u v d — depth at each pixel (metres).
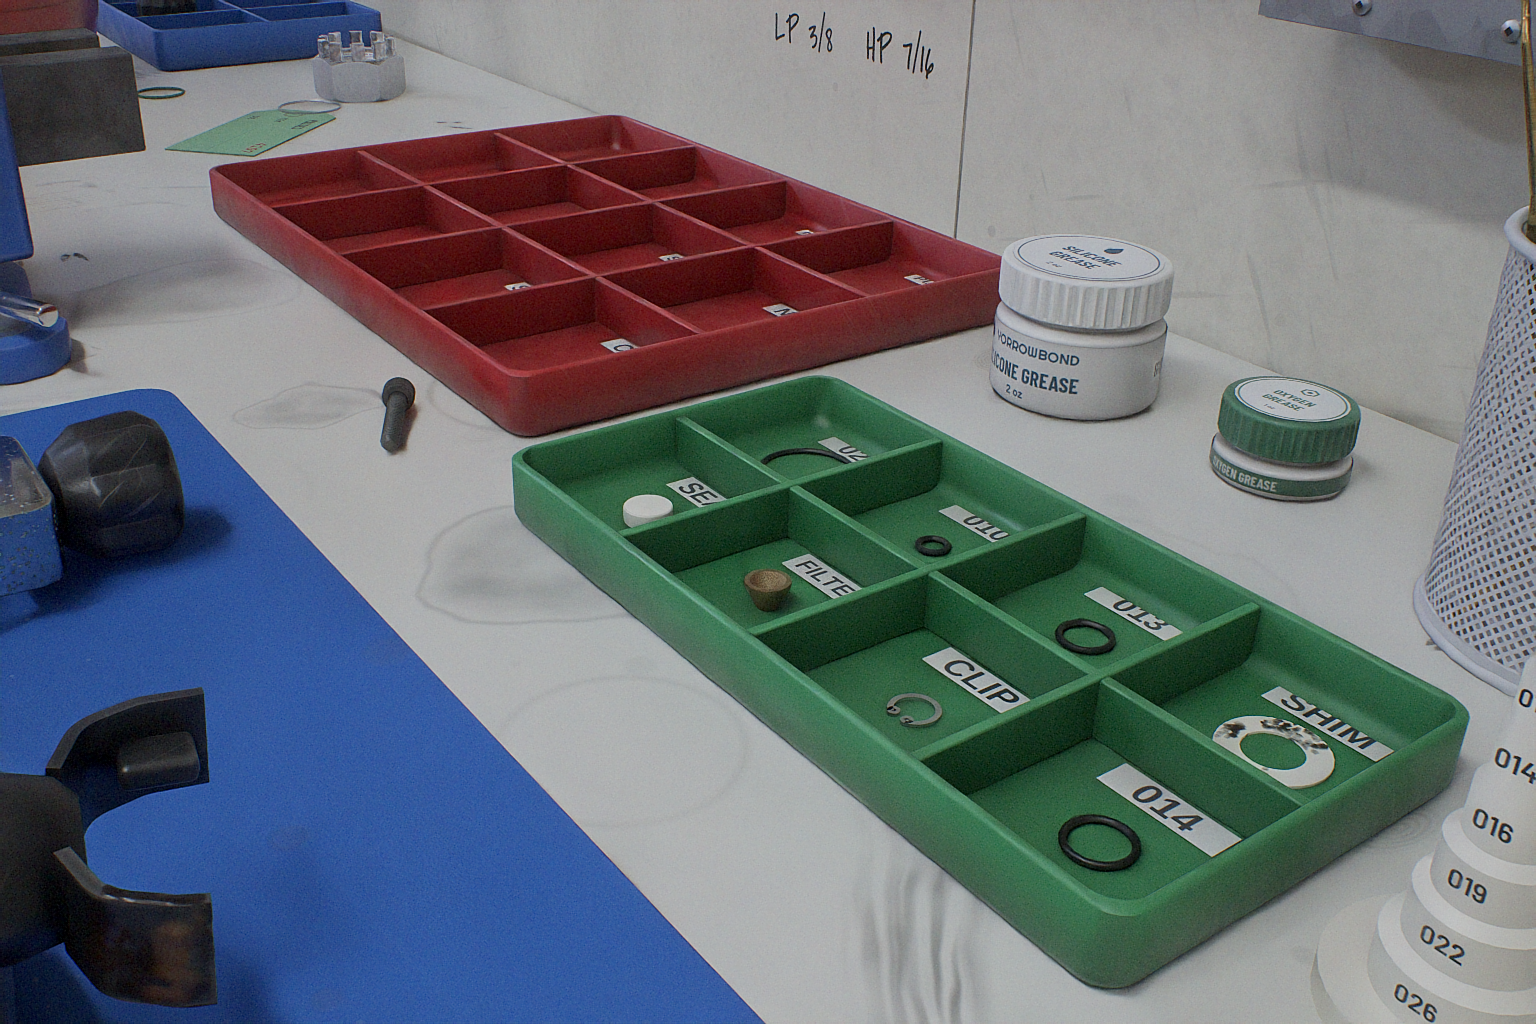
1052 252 0.487
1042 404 0.481
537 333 0.528
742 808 0.303
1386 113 0.471
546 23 0.887
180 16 0.984
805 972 0.263
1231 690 0.339
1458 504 0.359
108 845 0.282
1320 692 0.335
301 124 0.813
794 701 0.313
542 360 0.506
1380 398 0.499
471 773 0.306
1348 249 0.494
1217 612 0.354
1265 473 0.432
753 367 0.497
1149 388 0.485
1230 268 0.535
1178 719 0.303
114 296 0.564
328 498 0.420
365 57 0.893
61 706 0.322
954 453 0.418
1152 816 0.298
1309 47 0.487
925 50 0.633
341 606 0.363
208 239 0.629
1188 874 0.258
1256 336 0.533
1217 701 0.335
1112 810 0.299
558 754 0.317
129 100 0.518
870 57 0.662
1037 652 0.329
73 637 0.347
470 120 0.835
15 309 0.476
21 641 0.344
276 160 0.665
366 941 0.262
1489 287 0.458
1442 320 0.473
